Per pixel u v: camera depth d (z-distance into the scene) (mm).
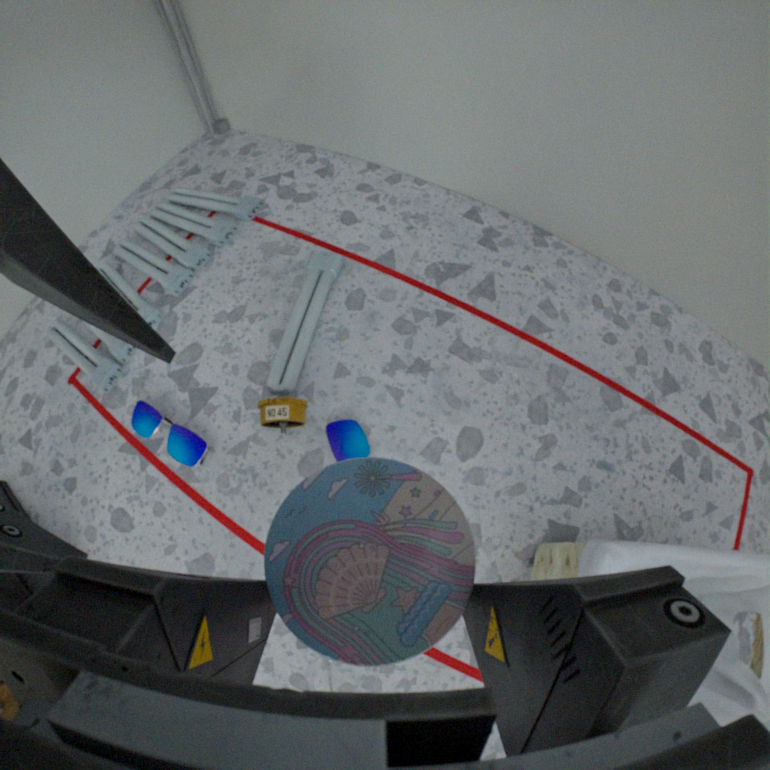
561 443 395
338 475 131
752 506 351
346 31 371
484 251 500
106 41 360
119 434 404
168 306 475
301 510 126
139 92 470
